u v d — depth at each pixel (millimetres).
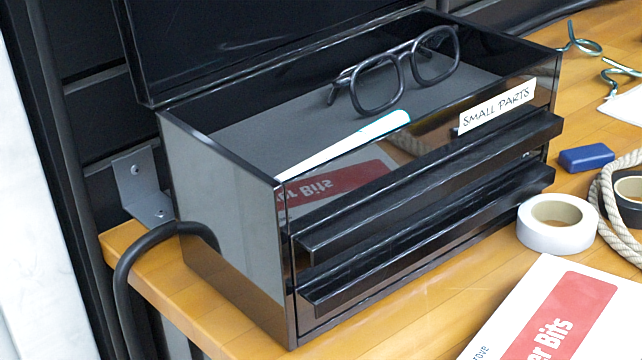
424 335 580
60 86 610
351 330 590
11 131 638
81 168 657
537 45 609
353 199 532
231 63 622
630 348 511
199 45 600
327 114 620
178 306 628
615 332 523
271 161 572
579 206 653
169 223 685
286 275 528
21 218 680
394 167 542
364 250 569
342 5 663
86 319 776
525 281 570
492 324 538
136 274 667
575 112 811
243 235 547
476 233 643
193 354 686
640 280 607
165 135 578
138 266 672
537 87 598
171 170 598
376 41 670
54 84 606
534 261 634
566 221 669
